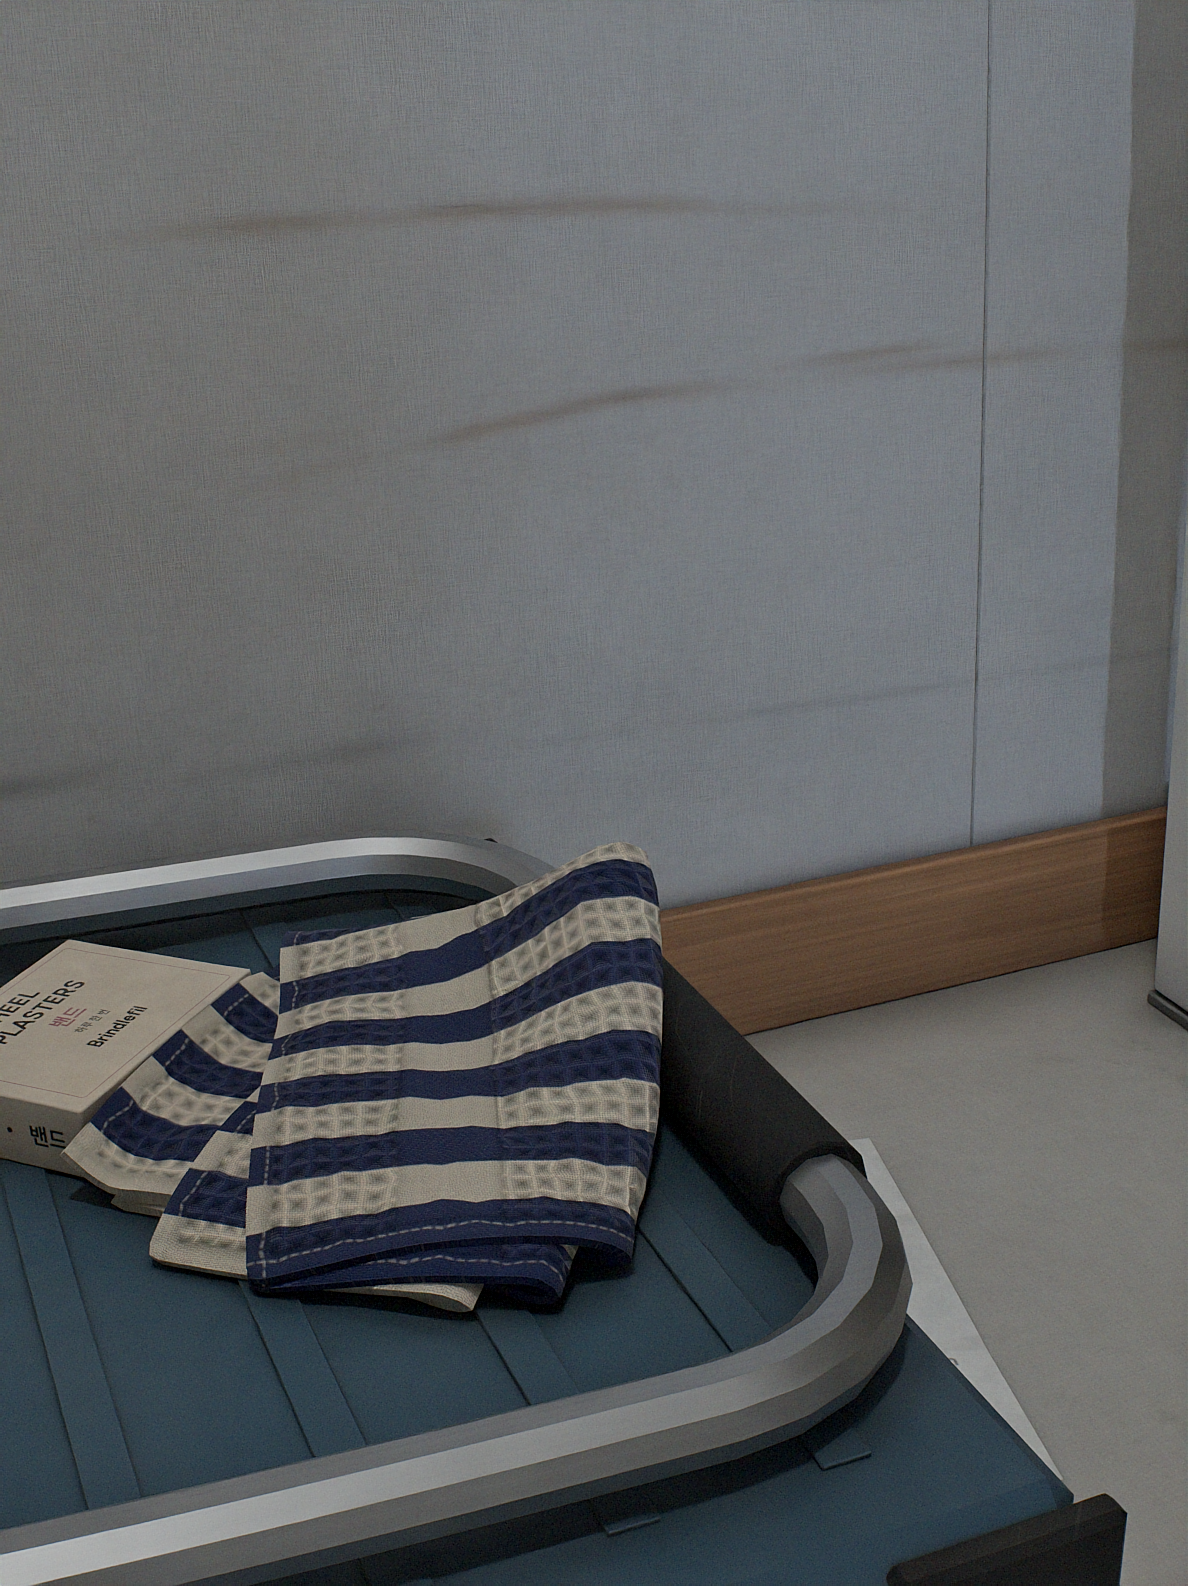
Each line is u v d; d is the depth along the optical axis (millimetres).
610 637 822
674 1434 423
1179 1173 785
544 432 783
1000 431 857
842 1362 443
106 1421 463
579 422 787
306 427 748
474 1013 592
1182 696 853
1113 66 820
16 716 744
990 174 816
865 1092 853
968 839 922
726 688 850
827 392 822
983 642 890
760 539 833
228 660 767
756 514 828
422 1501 404
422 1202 510
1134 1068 861
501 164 742
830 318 811
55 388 710
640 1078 554
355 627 781
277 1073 571
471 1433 415
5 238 687
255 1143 539
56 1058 579
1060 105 817
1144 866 954
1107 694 924
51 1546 383
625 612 821
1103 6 809
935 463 851
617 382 787
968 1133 820
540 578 803
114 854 776
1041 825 935
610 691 831
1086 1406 660
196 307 719
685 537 820
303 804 798
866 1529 424
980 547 872
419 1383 476
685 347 793
